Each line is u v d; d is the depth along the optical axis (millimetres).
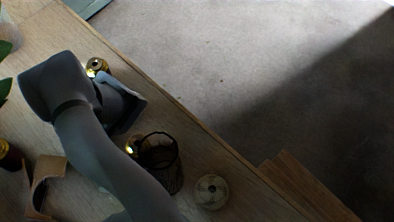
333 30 2039
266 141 1767
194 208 758
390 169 1713
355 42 2006
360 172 1706
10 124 833
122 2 2114
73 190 772
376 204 1646
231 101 1855
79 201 762
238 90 1881
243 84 1895
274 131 1789
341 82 1903
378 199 1655
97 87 524
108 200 764
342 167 1716
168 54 1969
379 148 1755
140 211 279
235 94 1871
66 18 957
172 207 289
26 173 748
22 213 752
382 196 1661
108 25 2046
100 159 293
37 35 934
